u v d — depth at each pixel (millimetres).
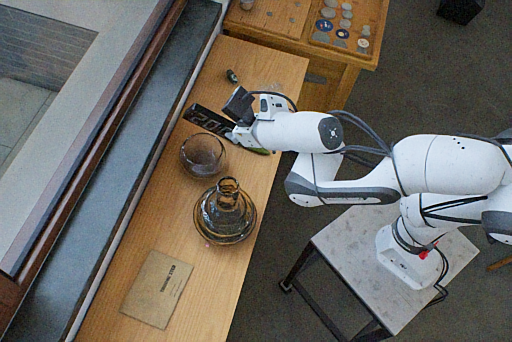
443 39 2849
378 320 1279
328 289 1951
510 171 723
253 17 1583
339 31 1606
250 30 1577
